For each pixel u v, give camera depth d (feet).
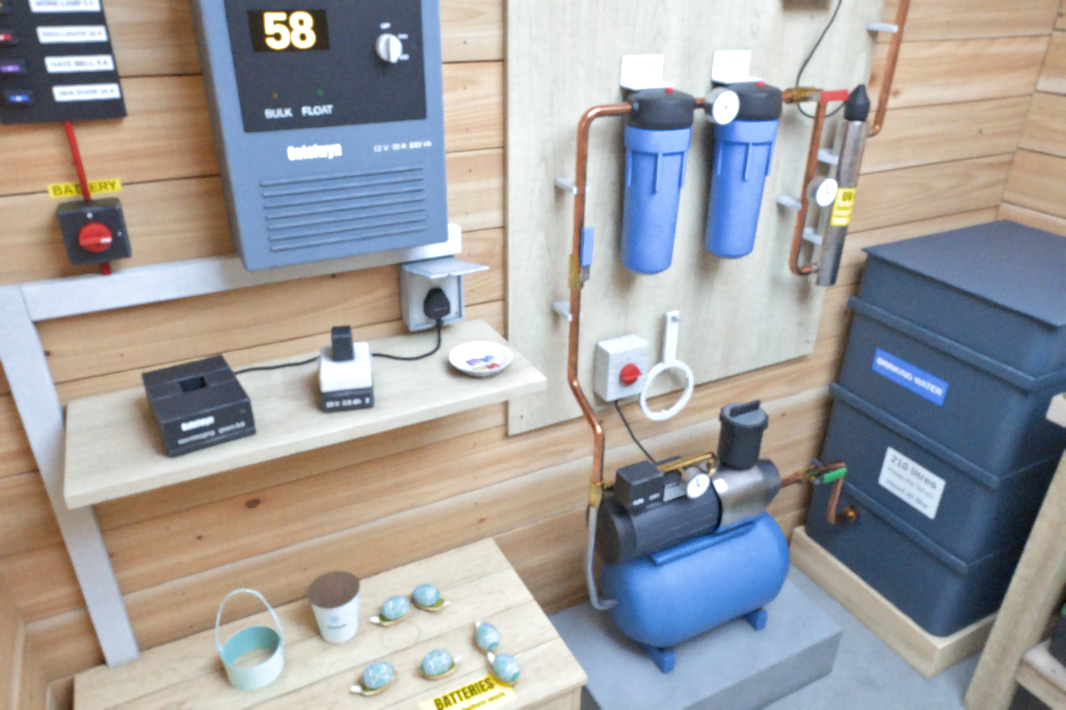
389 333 4.638
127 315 3.891
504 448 5.450
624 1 4.354
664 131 4.375
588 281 5.077
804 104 5.302
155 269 3.761
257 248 3.610
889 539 6.478
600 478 5.008
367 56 3.465
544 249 4.809
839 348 6.779
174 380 3.700
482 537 5.717
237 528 4.715
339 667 4.606
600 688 5.654
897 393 6.101
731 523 5.504
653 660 5.868
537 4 4.126
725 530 5.623
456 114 4.251
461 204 4.495
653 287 5.366
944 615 6.169
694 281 5.524
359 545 5.208
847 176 5.361
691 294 5.565
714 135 4.876
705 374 5.999
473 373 4.118
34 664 4.346
